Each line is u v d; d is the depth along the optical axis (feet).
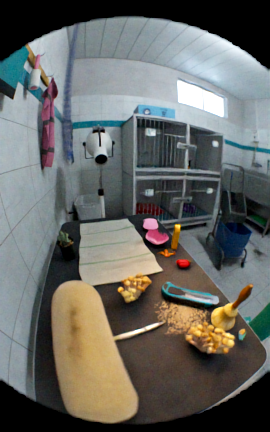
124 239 2.255
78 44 2.400
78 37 1.957
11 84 0.657
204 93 5.660
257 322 1.297
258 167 6.576
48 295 1.256
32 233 1.886
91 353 0.529
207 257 4.726
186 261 1.675
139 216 3.057
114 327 1.020
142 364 0.713
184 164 4.980
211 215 6.459
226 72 3.420
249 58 1.604
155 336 0.936
